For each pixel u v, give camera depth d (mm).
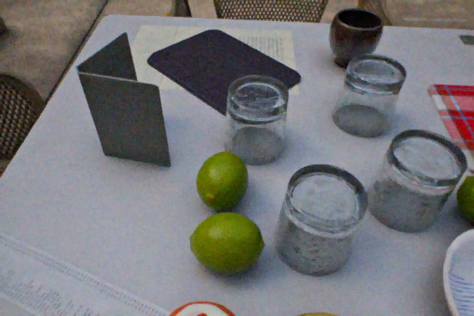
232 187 395
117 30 724
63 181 462
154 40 699
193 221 424
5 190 451
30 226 416
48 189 453
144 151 469
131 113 426
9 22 2278
